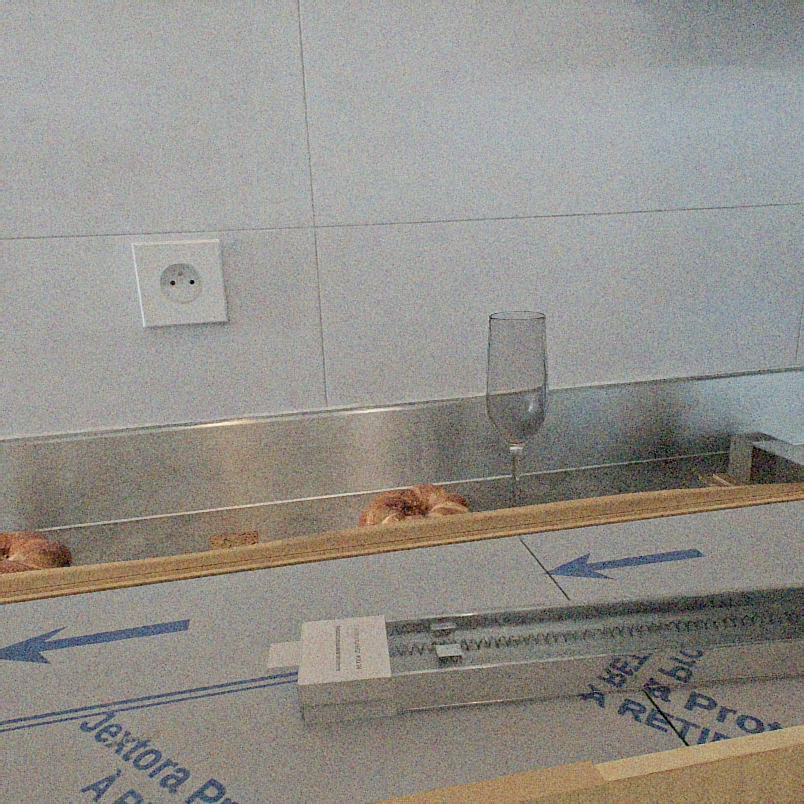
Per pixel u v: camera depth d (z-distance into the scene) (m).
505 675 0.312
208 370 0.752
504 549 0.455
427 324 0.787
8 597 0.424
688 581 0.410
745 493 0.554
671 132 0.786
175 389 0.751
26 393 0.722
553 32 0.734
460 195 0.758
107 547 0.698
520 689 0.315
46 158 0.672
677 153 0.794
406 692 0.309
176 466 0.752
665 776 0.134
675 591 0.400
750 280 0.853
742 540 0.456
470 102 0.735
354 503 0.777
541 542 0.463
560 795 0.130
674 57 0.766
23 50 0.646
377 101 0.717
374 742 0.296
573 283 0.809
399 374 0.796
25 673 0.352
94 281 0.708
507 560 0.441
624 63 0.757
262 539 0.701
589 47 0.745
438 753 0.289
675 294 0.838
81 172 0.680
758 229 0.838
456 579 0.421
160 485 0.754
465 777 0.277
